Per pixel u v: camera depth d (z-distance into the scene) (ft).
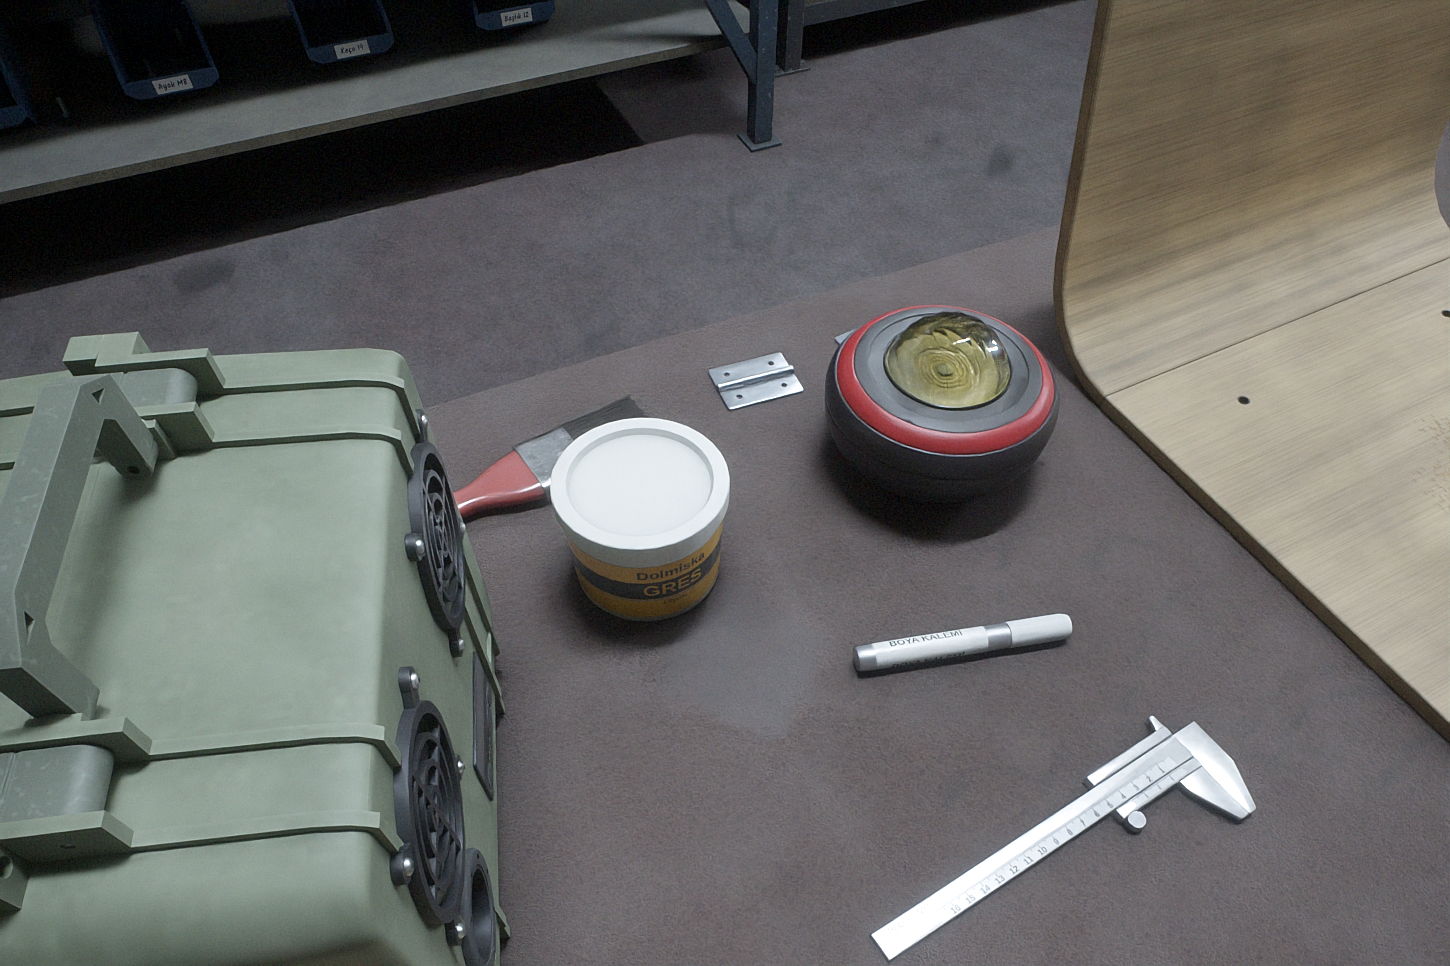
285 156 6.191
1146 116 2.024
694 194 6.016
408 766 1.029
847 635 1.919
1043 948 1.587
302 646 1.015
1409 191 2.570
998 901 1.629
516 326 5.307
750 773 1.752
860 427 1.937
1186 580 2.007
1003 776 1.756
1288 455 2.154
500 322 5.324
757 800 1.724
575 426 2.152
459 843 1.243
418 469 1.259
